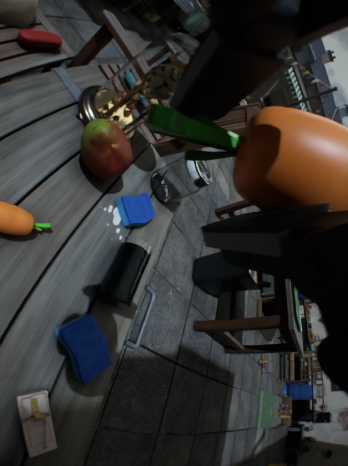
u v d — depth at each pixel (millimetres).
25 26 371
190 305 1537
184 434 1032
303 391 3540
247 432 1780
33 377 208
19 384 188
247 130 66
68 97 388
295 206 56
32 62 398
